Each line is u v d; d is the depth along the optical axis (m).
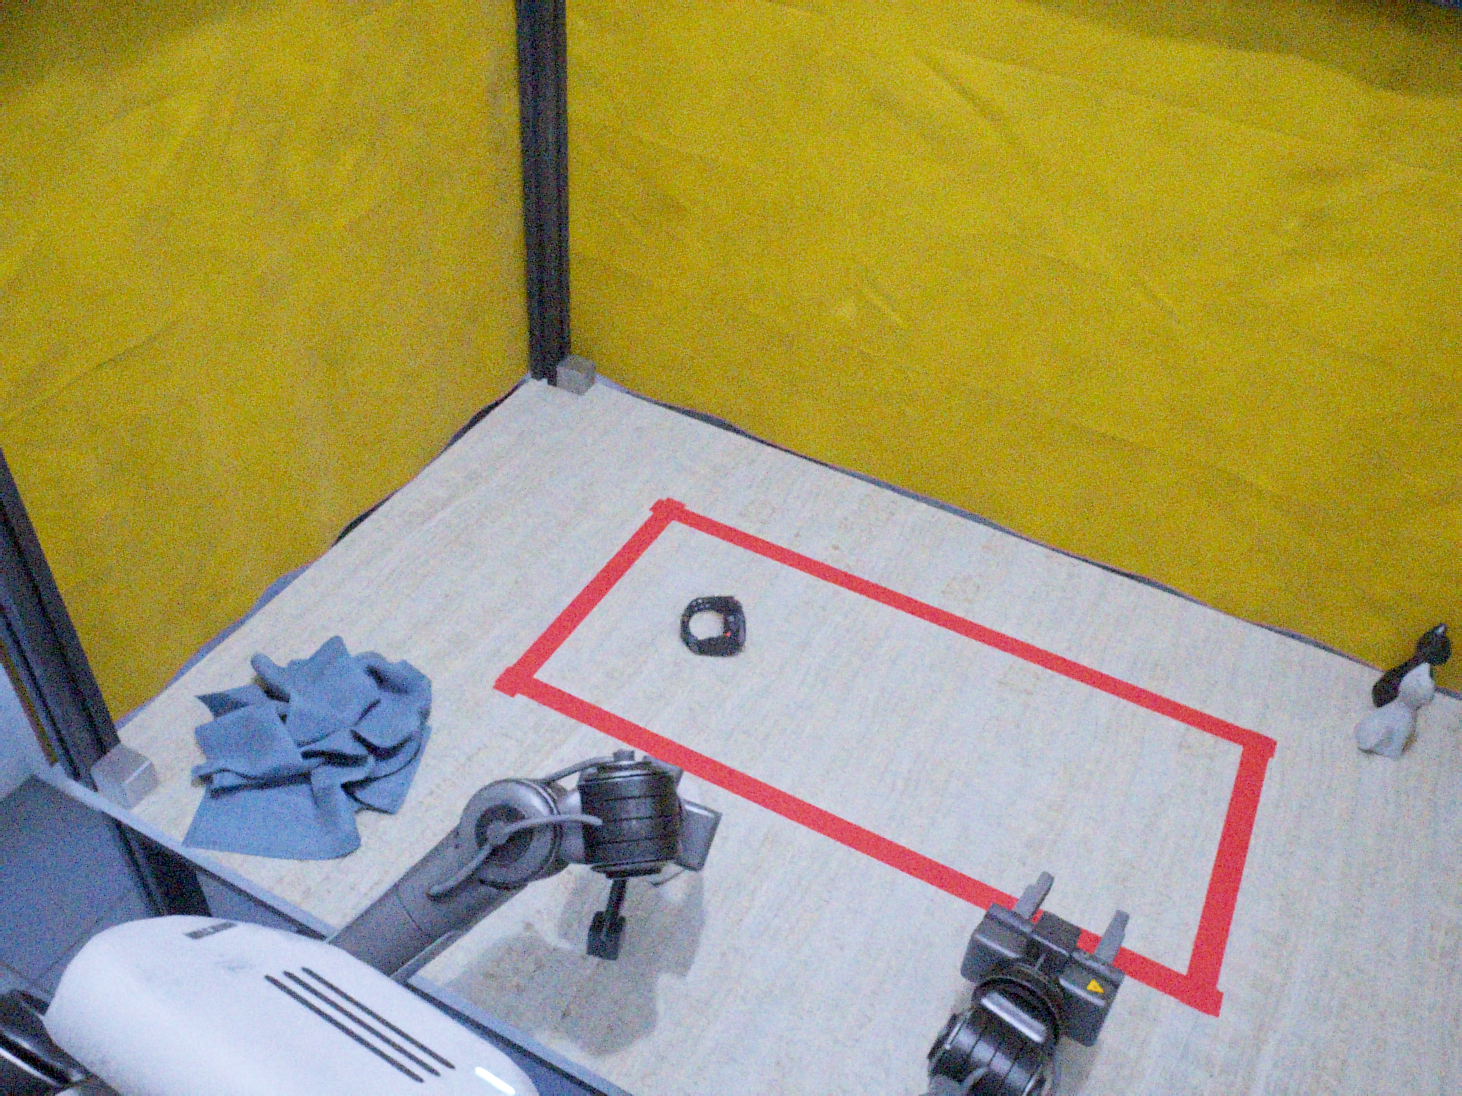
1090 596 1.426
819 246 1.391
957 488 1.509
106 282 0.989
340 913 1.057
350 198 1.212
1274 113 1.094
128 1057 0.277
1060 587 1.433
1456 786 1.255
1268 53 1.069
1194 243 1.194
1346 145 1.087
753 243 1.438
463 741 1.203
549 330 1.595
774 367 1.524
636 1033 0.998
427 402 1.466
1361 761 1.270
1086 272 1.267
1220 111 1.115
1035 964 0.913
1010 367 1.377
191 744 1.176
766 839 1.145
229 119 1.042
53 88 0.886
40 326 0.951
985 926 0.952
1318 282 1.167
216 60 1.008
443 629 1.311
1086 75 1.156
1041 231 1.267
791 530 1.472
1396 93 1.046
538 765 1.188
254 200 1.102
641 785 0.802
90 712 1.084
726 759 1.211
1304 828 1.201
